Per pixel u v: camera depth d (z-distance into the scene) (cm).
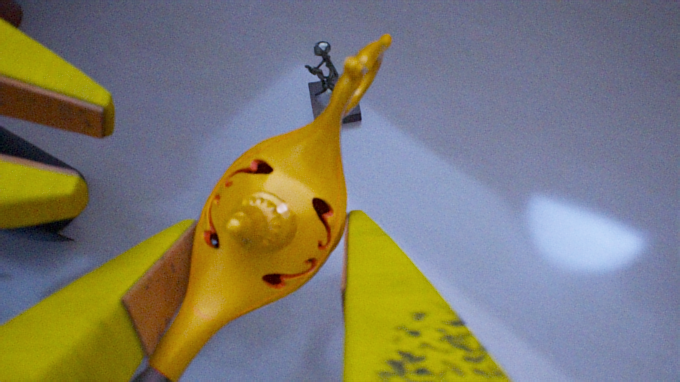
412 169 30.5
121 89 35.7
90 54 37.9
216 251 10.3
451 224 28.4
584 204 28.5
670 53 34.3
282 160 10.4
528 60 34.8
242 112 33.8
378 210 29.1
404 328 6.4
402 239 28.1
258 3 39.9
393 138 31.9
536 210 28.5
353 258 8.8
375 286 7.7
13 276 28.3
